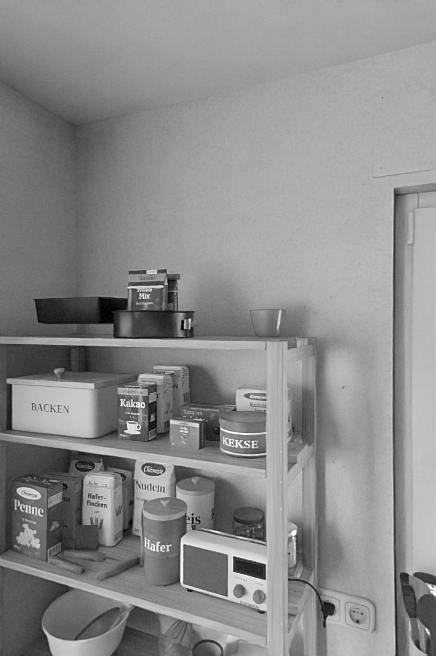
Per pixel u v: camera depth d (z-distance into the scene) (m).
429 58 1.059
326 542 1.163
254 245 1.237
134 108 1.367
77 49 1.082
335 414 1.151
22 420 1.145
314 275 1.170
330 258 1.153
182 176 1.328
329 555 1.161
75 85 1.241
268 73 1.178
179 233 1.334
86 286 1.479
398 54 1.086
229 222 1.267
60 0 0.924
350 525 1.138
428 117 1.052
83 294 1.484
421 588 0.983
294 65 1.143
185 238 1.326
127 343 0.983
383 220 1.100
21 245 1.286
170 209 1.346
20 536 1.168
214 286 1.288
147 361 1.384
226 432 0.943
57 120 1.418
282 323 1.096
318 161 1.164
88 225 1.473
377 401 1.109
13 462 1.265
